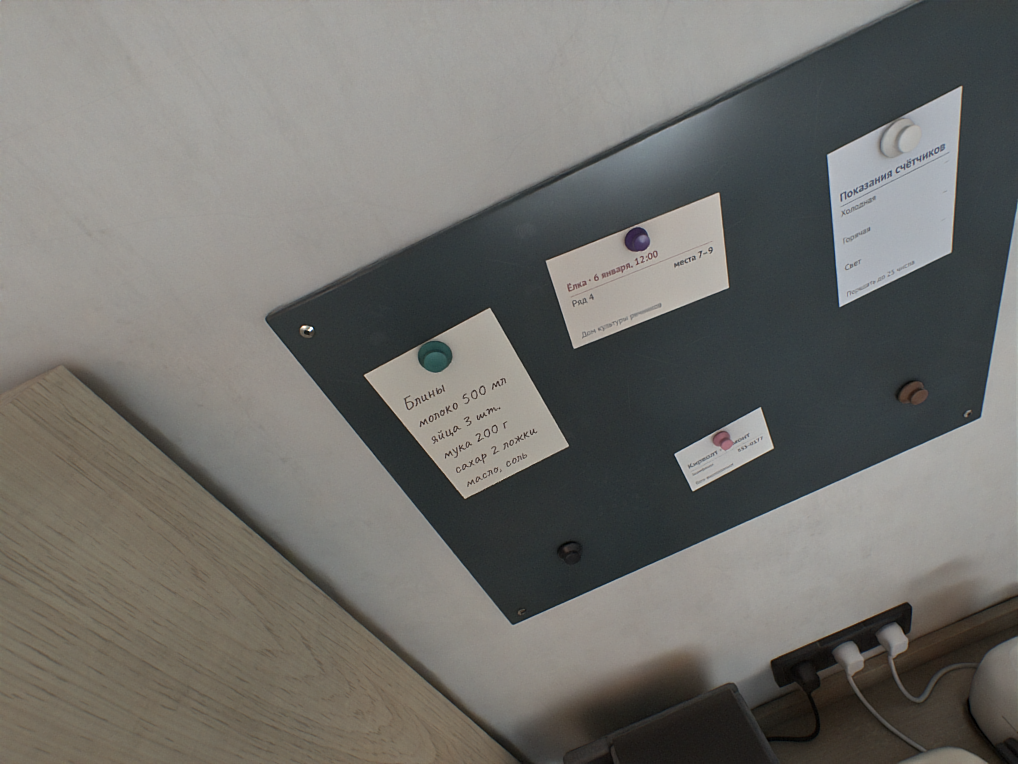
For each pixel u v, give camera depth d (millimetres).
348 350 336
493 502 434
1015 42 319
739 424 445
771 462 481
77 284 294
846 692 792
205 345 327
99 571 260
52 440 268
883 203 359
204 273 304
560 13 273
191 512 336
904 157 344
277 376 348
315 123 276
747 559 578
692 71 301
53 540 246
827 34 306
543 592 514
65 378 292
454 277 325
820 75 306
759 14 293
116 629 255
